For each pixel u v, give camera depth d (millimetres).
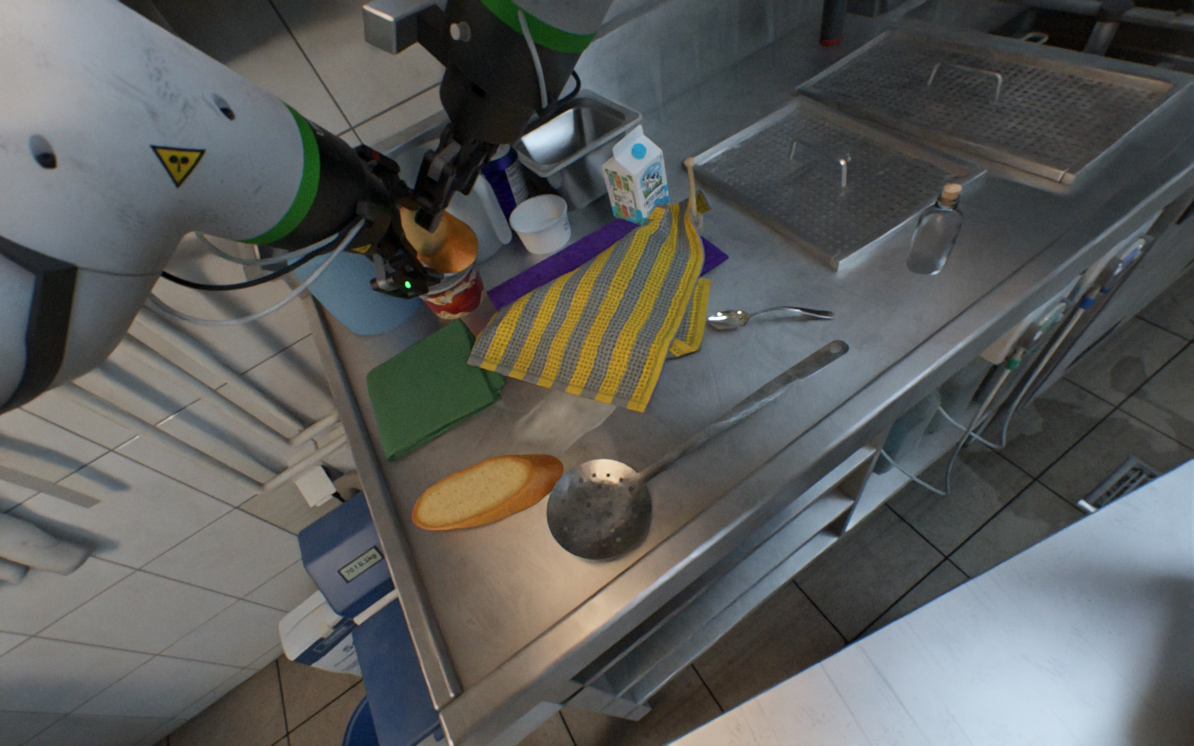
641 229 668
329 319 766
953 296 538
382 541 500
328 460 985
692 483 482
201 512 967
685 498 474
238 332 803
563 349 596
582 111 807
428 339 669
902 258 584
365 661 857
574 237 748
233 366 832
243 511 1020
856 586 1162
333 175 360
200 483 929
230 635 1219
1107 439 1224
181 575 1032
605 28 803
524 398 589
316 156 343
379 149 728
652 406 543
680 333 589
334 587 879
